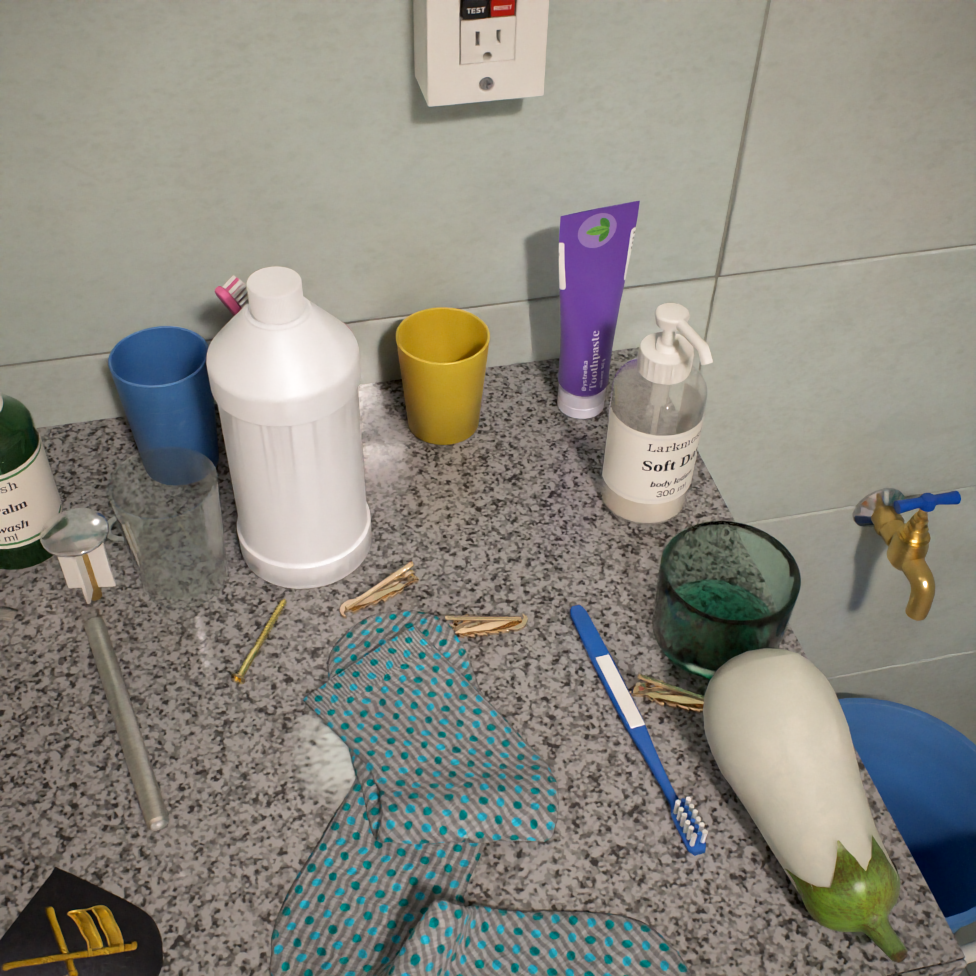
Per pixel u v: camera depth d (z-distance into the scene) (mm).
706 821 686
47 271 819
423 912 642
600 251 835
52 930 635
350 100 782
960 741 1353
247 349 681
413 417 889
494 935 633
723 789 701
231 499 859
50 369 875
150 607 789
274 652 765
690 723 733
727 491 1145
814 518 1206
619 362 974
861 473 1171
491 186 851
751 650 690
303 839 675
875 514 1200
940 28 842
